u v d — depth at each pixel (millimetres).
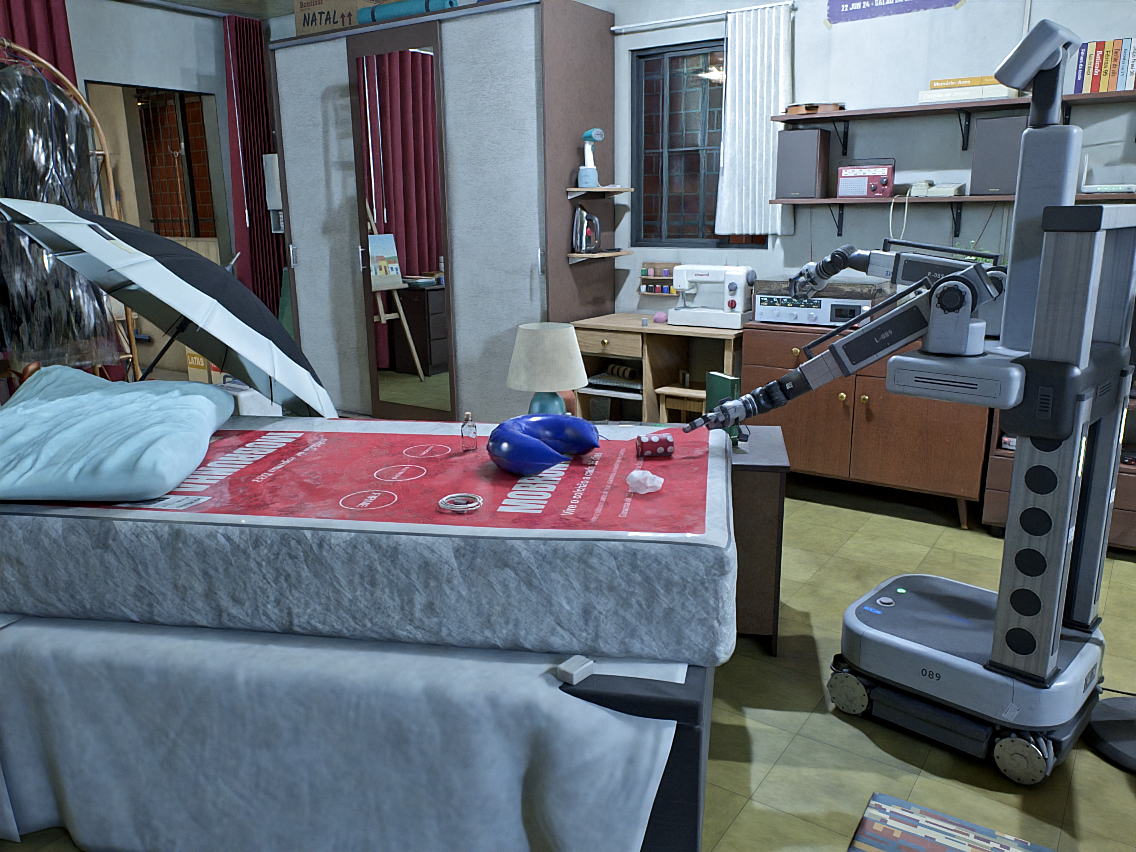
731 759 2125
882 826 1884
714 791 2010
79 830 1819
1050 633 1916
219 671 1657
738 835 1868
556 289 4340
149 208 7348
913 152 3793
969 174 3687
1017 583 1944
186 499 1905
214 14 5647
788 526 3658
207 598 1768
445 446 2304
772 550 2525
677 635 1637
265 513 1780
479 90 4317
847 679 2277
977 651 2098
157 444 1877
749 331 3896
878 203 3919
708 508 1777
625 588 1643
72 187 3278
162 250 2514
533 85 4133
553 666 1642
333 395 5437
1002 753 2024
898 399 3587
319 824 1709
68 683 1735
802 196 3894
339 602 1718
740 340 4054
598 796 1534
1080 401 1787
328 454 2238
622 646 1661
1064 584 1914
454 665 1636
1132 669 2507
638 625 1653
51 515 1812
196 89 5779
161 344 7491
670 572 1609
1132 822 1891
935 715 2109
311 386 2694
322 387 2906
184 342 3439
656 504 1835
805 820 1911
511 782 1622
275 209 6017
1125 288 2003
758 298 3884
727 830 1884
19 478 1792
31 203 2450
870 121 3866
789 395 2194
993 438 3427
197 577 1759
